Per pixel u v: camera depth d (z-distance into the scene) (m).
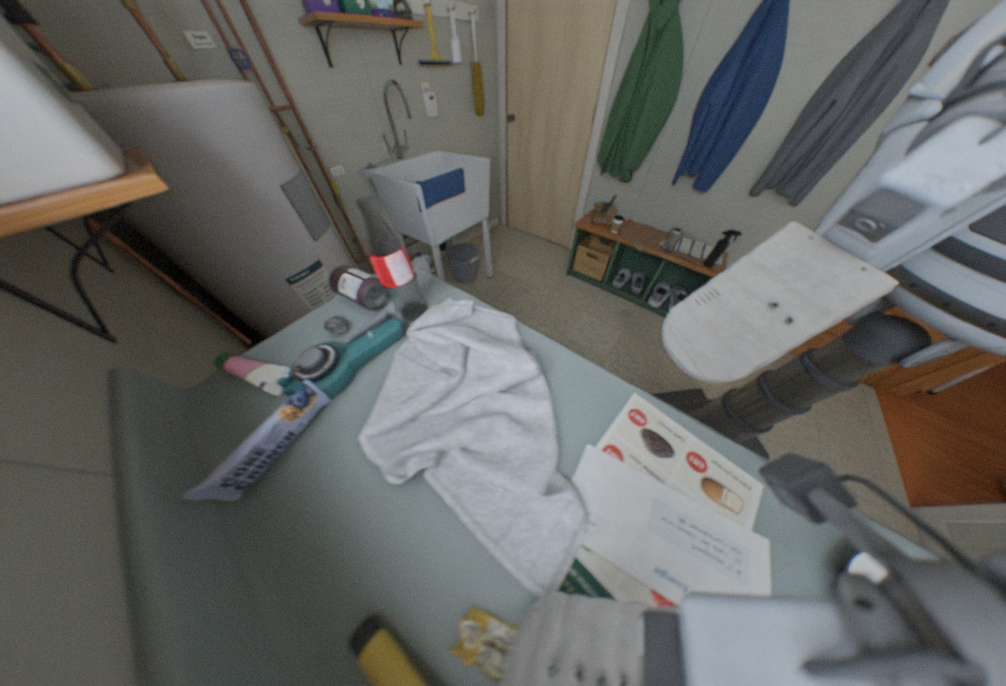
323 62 0.947
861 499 0.943
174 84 0.457
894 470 1.009
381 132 1.272
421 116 1.395
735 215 1.348
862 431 1.136
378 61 1.093
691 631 0.073
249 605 0.190
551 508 0.255
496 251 2.241
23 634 0.105
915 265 0.334
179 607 0.152
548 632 0.160
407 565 0.226
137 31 0.599
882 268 0.238
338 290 0.439
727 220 1.388
